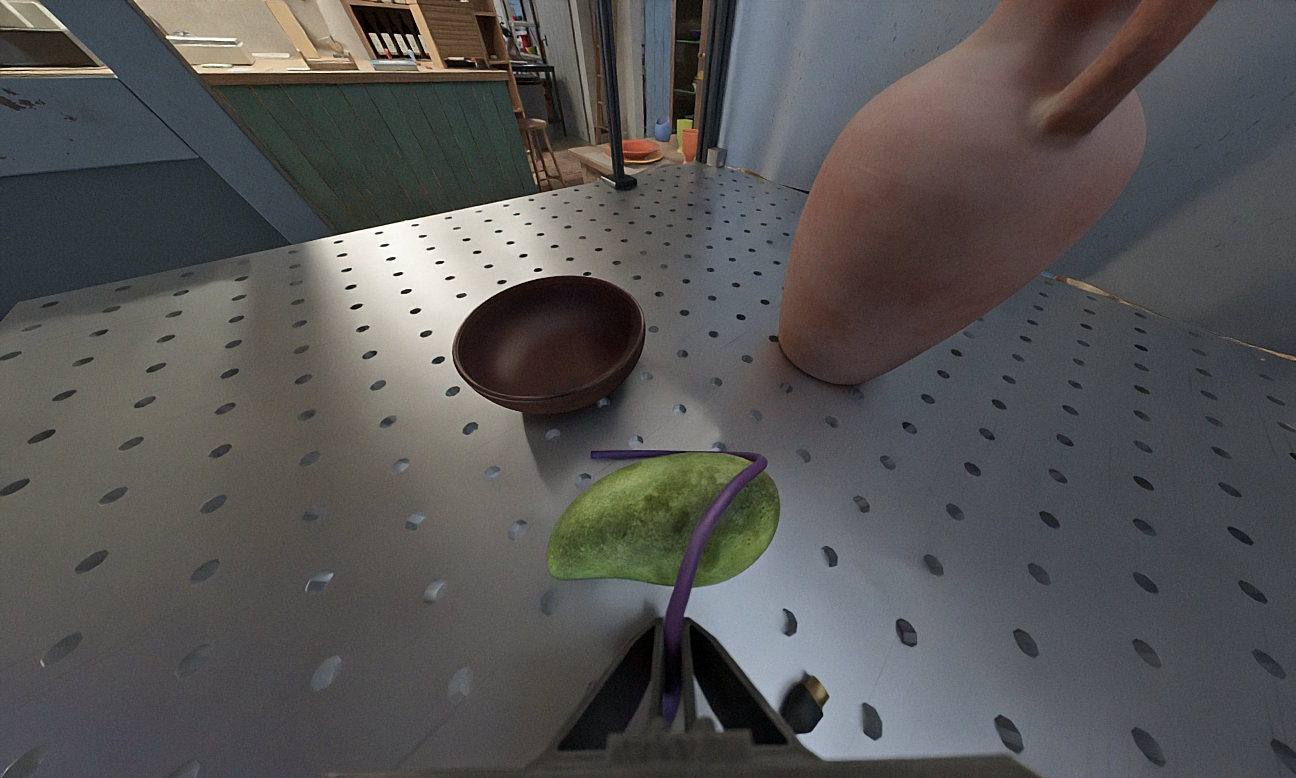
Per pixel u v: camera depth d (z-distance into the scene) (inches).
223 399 9.60
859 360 9.32
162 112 15.96
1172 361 12.99
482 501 7.90
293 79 53.43
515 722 5.41
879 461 9.19
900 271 6.67
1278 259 12.61
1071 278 18.83
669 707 3.51
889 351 8.63
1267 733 5.74
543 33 158.52
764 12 21.95
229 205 19.37
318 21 92.69
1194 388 11.94
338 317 12.46
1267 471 9.57
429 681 5.70
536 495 8.06
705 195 24.24
